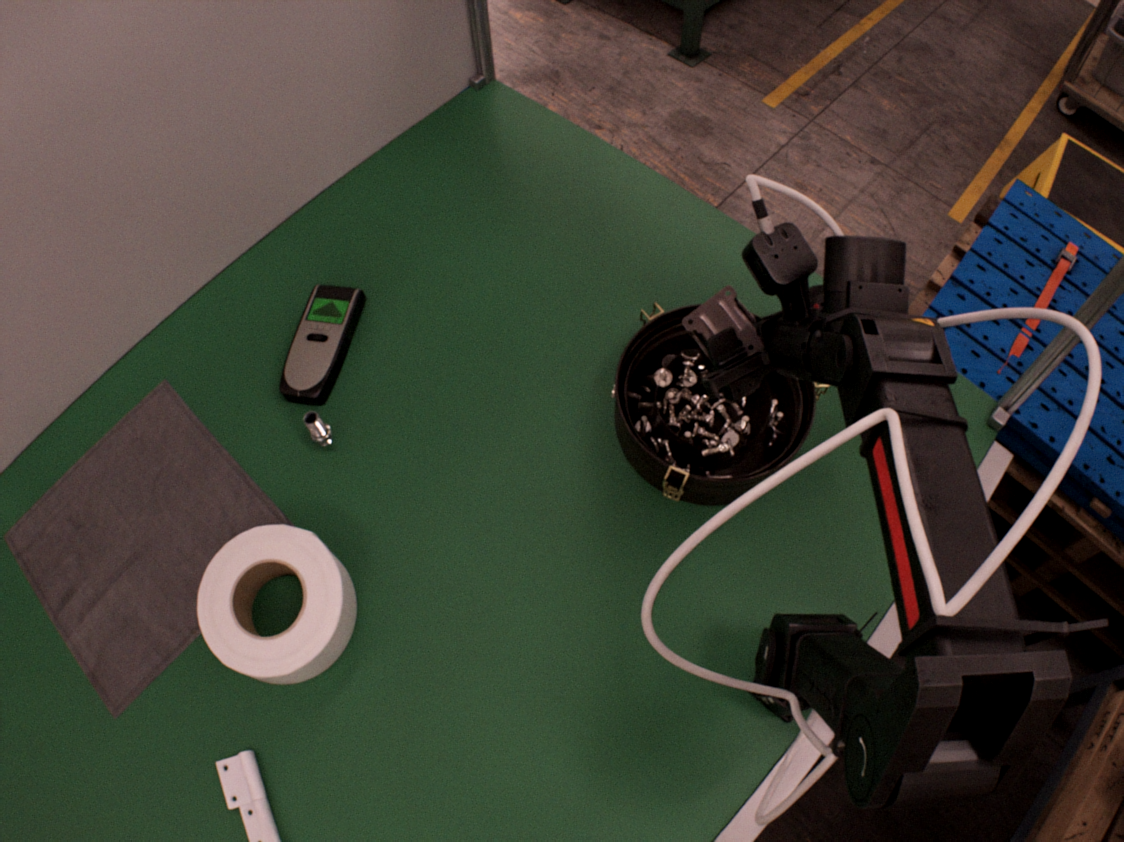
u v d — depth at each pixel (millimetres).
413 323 926
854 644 545
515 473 832
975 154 2276
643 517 805
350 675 732
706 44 2526
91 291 817
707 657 735
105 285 829
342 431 859
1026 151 2293
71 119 662
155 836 649
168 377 900
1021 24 2677
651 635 492
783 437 843
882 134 2309
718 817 662
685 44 2439
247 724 707
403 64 996
